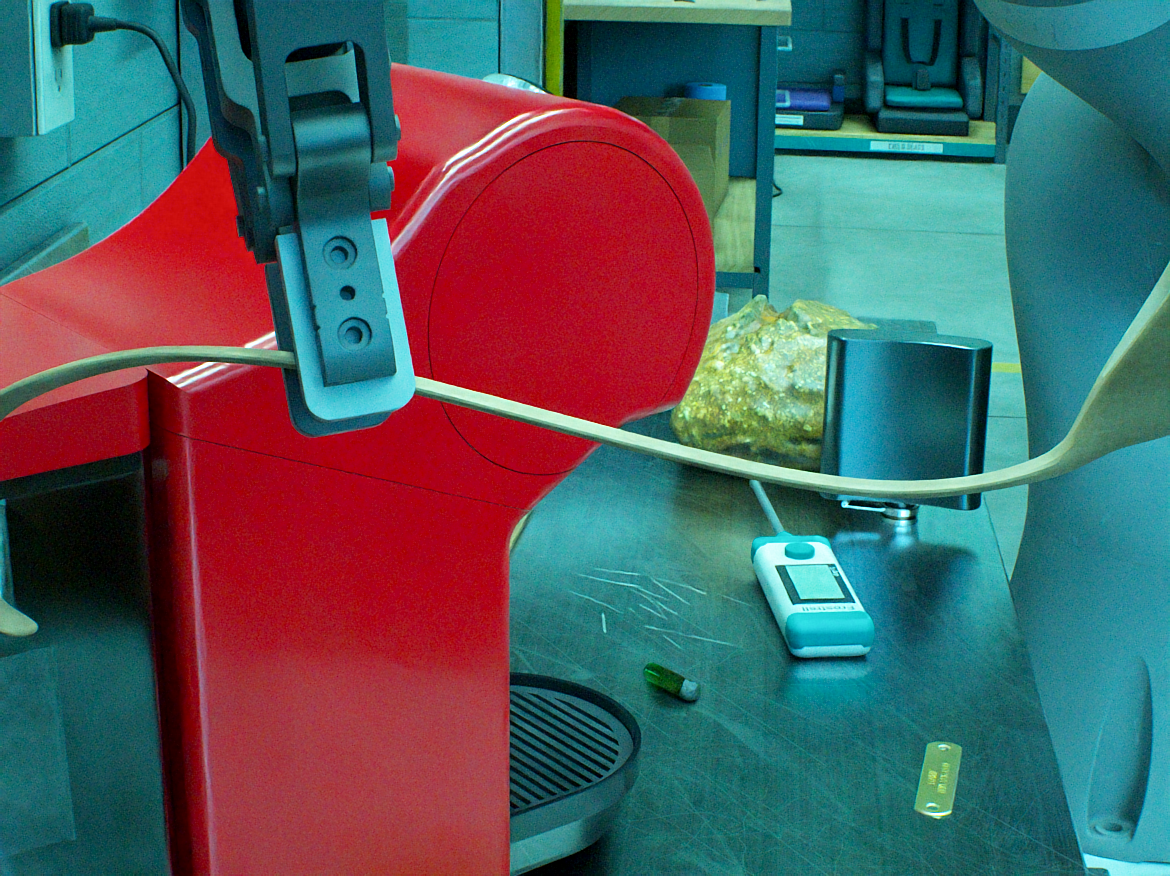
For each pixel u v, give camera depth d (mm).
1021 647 1013
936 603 1067
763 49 4711
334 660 678
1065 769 1098
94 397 603
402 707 702
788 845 824
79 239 1630
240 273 678
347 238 397
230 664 653
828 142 7293
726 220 5358
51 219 1611
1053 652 1109
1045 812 850
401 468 675
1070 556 1098
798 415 1229
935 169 7149
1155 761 1076
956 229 6206
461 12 4357
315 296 394
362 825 704
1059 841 826
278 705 669
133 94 1811
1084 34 884
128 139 1805
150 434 626
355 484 665
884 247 5946
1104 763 1096
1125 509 1069
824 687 968
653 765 891
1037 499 1126
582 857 814
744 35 5817
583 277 701
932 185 6866
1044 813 849
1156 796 1076
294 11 368
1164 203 1007
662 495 1220
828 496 1175
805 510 1199
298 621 665
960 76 7413
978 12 7361
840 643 993
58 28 1436
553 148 679
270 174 383
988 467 4080
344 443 658
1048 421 1102
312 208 393
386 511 676
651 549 1136
